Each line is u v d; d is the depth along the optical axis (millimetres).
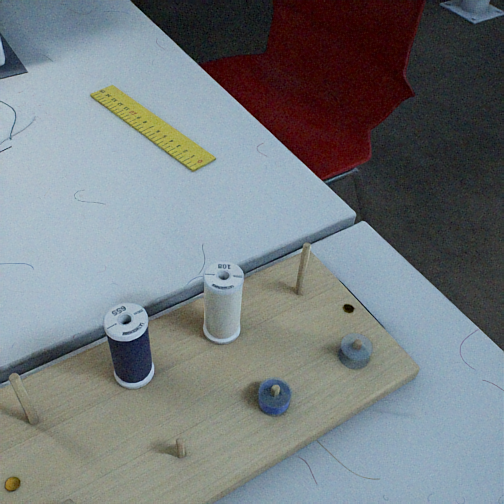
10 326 400
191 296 441
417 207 1615
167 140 545
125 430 339
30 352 387
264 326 394
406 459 350
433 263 1474
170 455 330
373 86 1028
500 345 1314
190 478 322
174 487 318
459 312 428
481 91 2046
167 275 438
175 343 381
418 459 351
